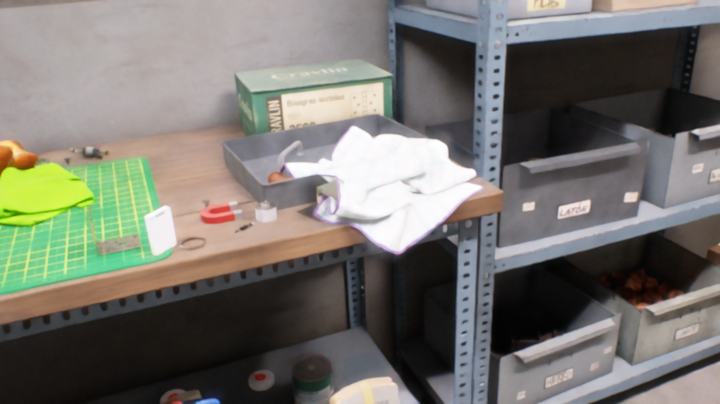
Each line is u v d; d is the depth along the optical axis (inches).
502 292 77.81
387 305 72.89
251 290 64.86
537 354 59.99
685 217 61.26
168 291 35.25
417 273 72.93
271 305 66.51
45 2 48.02
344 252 39.06
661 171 60.50
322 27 57.63
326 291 68.70
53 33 49.03
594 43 70.94
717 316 72.32
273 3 55.05
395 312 73.36
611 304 70.72
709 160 61.50
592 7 52.07
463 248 42.74
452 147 59.82
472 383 57.85
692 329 71.27
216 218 37.46
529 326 73.48
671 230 88.89
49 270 32.68
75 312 33.51
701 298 67.95
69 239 36.04
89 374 60.99
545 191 54.37
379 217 36.72
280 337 68.49
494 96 68.13
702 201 62.64
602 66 72.65
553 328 74.92
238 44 55.15
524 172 52.72
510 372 60.83
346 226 36.97
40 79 49.85
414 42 61.92
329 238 36.77
